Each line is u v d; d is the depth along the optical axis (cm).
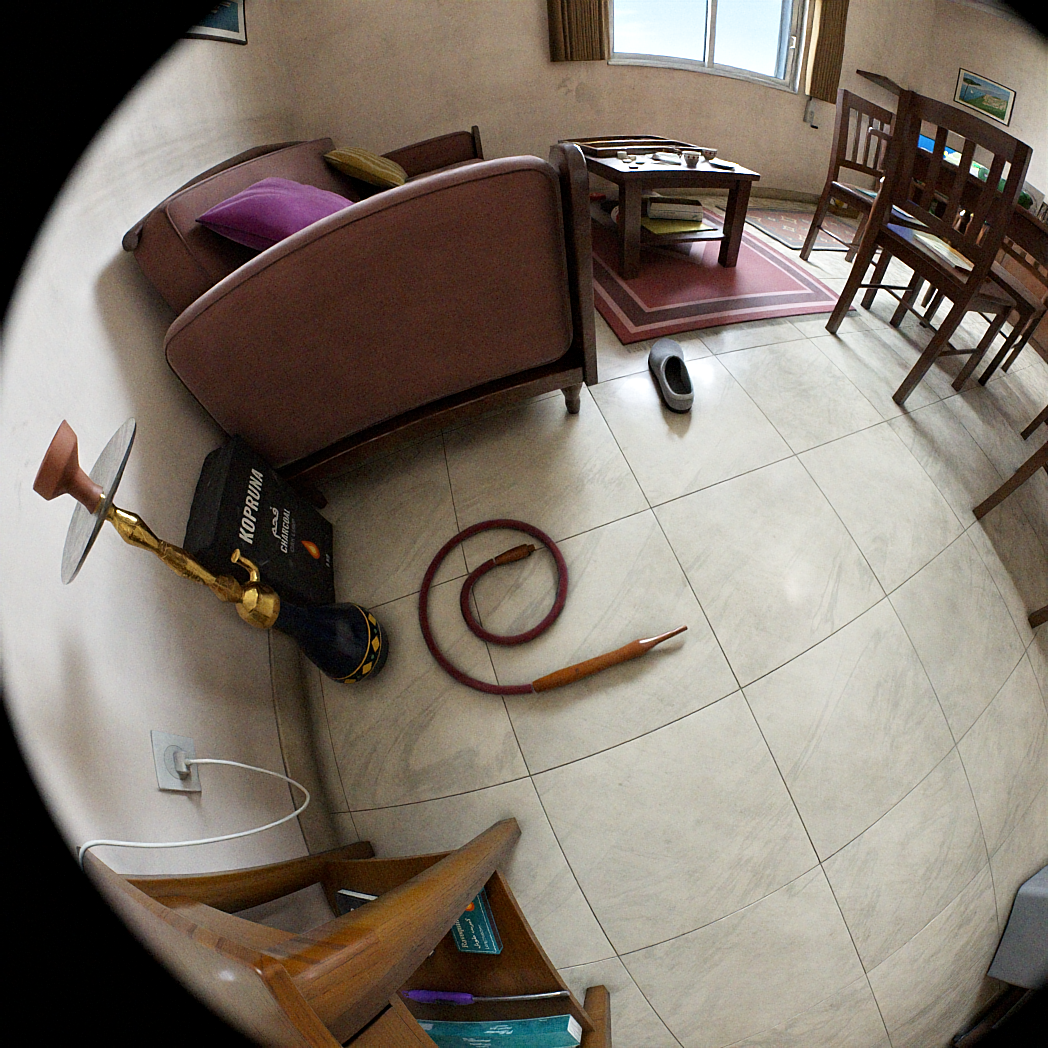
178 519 37.3
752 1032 20.9
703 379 99.4
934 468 85.7
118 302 17.6
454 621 67.6
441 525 77.8
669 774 54.4
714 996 29.0
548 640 66.2
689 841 48.1
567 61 103.4
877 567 71.9
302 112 69.0
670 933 38.5
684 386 95.3
